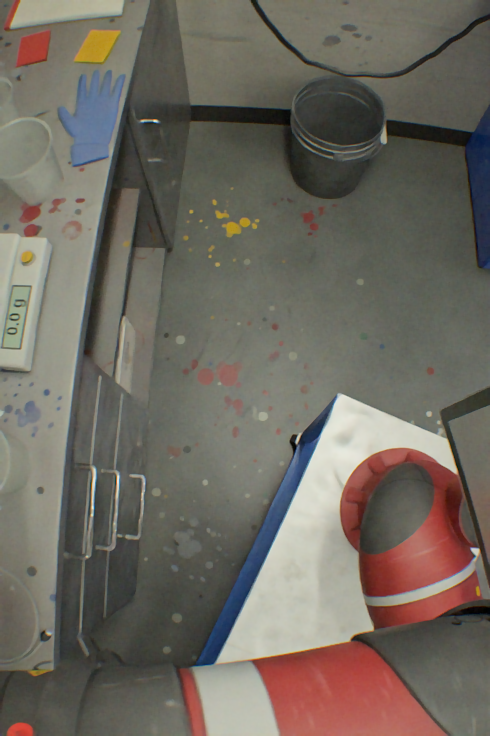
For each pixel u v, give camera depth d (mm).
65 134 959
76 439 934
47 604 768
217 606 1619
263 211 1922
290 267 1871
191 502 1697
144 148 1233
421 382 1774
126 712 169
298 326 1823
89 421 1010
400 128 1944
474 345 1801
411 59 1569
